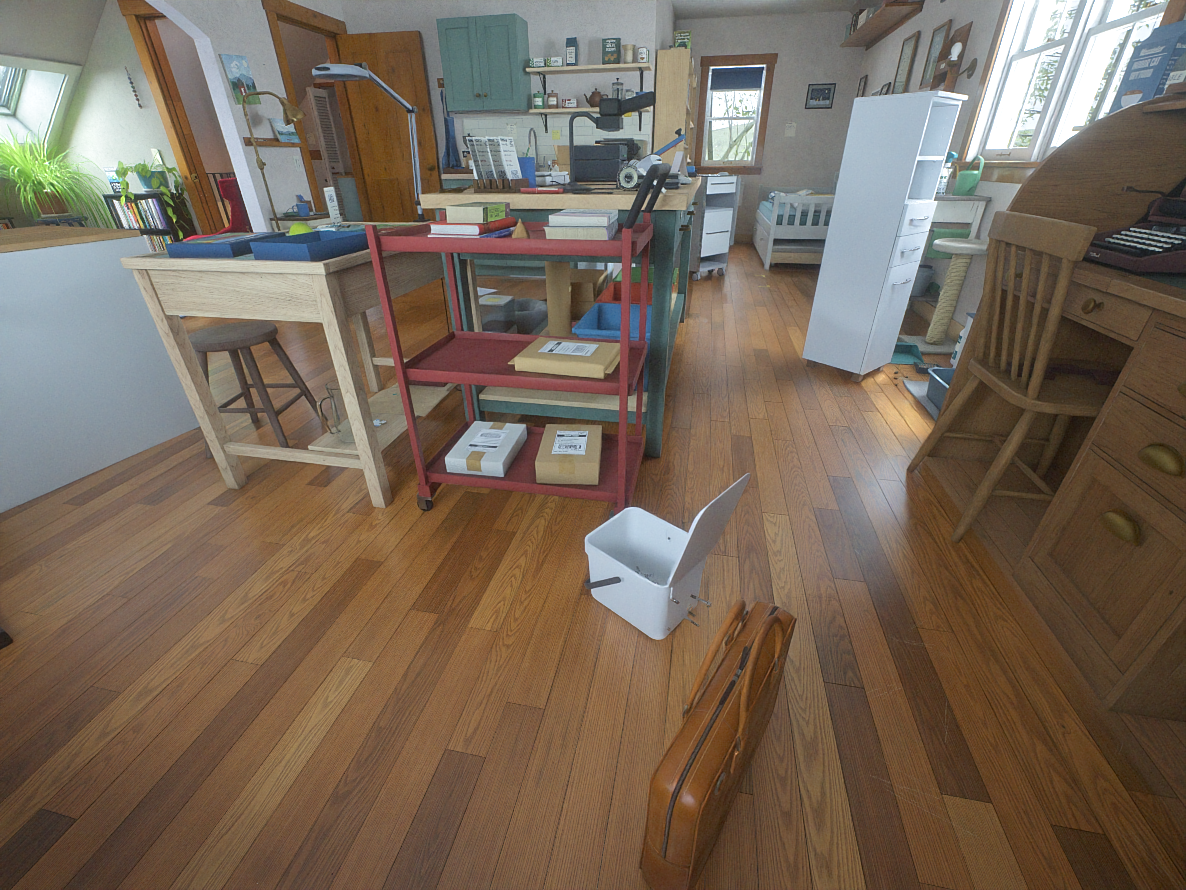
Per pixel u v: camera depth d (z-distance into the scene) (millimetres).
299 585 1355
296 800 895
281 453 1641
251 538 1527
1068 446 1788
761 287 4474
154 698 1069
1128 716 1014
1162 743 965
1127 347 1602
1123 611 1019
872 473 1814
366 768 942
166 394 2041
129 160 4488
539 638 1198
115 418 1894
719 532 1133
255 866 809
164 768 943
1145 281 1055
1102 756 946
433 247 1208
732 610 714
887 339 2536
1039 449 1814
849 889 778
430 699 1064
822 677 1101
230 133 3727
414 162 2046
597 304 2206
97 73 4167
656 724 1012
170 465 1903
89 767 944
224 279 1360
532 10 4333
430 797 898
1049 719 1011
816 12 5658
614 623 1236
